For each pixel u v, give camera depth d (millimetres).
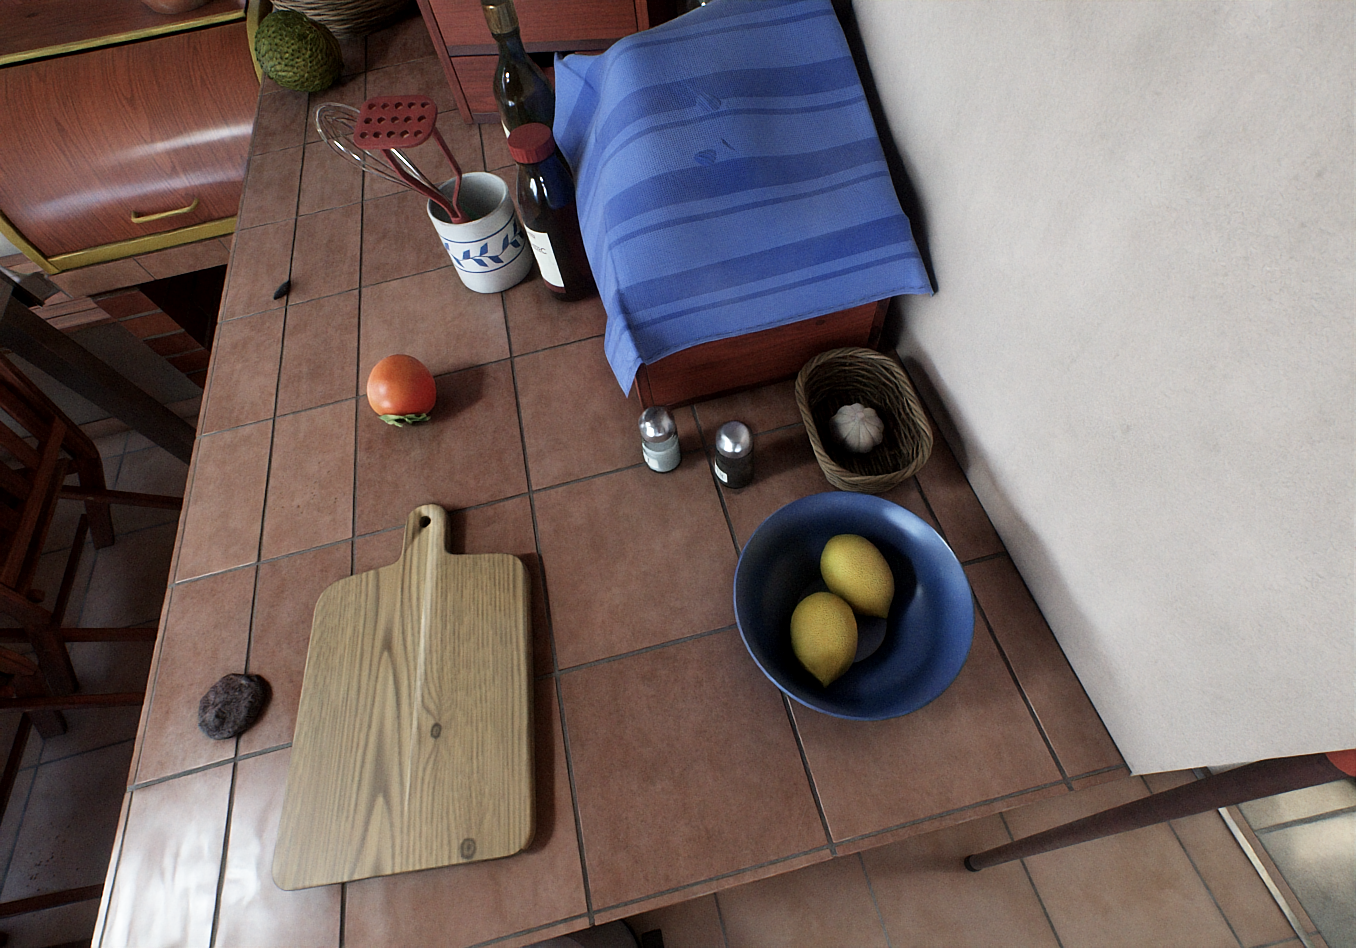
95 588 1871
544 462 719
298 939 513
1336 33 266
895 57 590
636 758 555
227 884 538
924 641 554
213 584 683
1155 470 411
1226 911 1253
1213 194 330
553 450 726
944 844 1348
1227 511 368
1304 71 280
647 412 636
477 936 502
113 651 1764
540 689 593
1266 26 290
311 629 646
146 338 1725
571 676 596
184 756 595
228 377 836
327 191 1023
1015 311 511
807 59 621
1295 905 1249
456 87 1025
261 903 529
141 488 2039
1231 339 339
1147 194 367
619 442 722
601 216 618
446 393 785
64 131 1354
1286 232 301
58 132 1354
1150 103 351
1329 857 1281
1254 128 304
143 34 1378
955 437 661
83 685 1723
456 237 780
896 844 1356
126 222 1449
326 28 1141
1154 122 352
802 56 620
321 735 574
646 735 564
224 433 788
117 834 568
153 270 1544
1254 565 360
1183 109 334
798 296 608
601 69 642
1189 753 447
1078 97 397
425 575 643
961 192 542
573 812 539
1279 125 294
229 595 675
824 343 698
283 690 617
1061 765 521
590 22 917
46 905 1286
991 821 1360
